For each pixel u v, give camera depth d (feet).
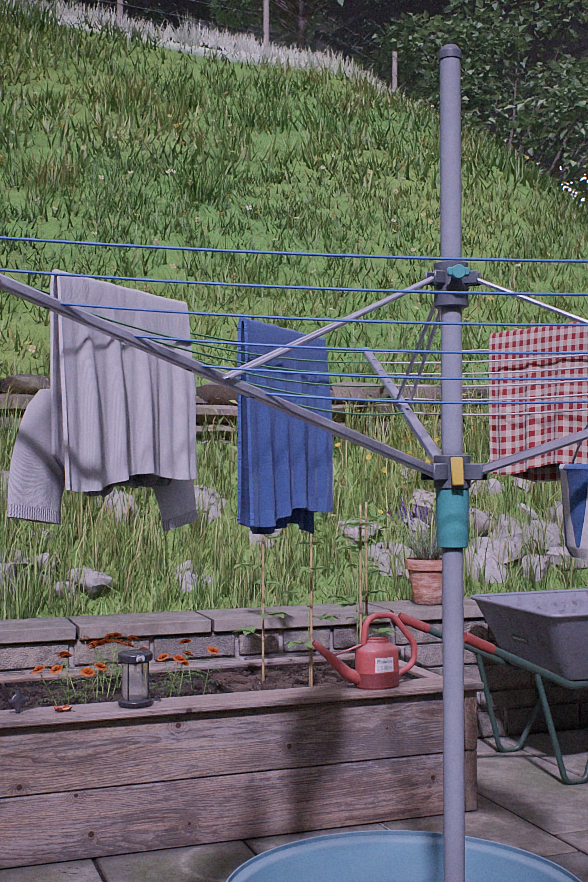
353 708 11.247
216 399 18.517
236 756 10.808
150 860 10.271
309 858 8.928
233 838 10.778
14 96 32.551
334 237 26.173
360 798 11.250
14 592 14.420
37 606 14.158
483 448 19.161
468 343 22.838
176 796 10.593
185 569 15.412
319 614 13.963
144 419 6.288
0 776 10.036
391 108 42.199
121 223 24.465
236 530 15.750
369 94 43.461
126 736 10.441
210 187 27.763
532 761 13.677
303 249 24.820
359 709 11.269
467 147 34.989
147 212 25.060
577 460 7.713
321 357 8.733
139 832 10.461
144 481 6.481
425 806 11.500
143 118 34.049
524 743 14.563
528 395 8.070
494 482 18.725
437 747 11.564
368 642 11.411
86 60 39.432
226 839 10.753
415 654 11.652
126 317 6.234
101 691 12.078
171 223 25.263
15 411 17.598
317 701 11.009
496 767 13.409
